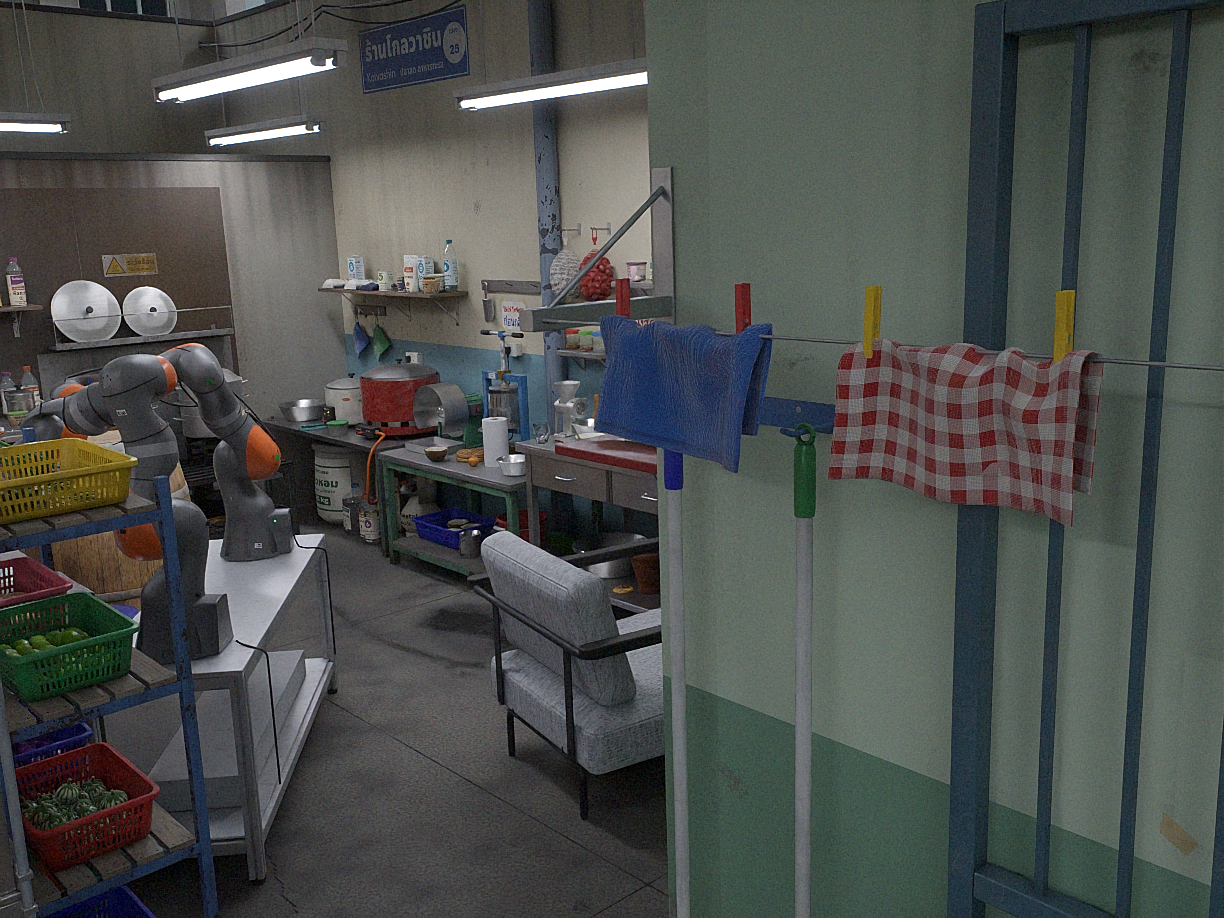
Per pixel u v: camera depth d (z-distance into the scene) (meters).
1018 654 1.380
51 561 3.090
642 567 4.939
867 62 1.397
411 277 6.498
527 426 5.772
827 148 1.459
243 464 4.076
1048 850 1.348
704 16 1.571
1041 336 1.292
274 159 7.100
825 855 1.667
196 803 2.525
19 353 6.281
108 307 6.487
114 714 4.442
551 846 3.407
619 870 3.273
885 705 1.540
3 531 2.193
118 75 7.836
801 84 1.472
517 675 3.833
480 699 4.452
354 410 6.791
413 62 6.511
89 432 3.254
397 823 3.568
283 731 3.894
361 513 6.674
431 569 6.111
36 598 2.701
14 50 7.398
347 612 5.490
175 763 3.474
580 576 3.365
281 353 7.312
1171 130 1.108
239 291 7.071
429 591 5.754
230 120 8.278
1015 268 1.301
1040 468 1.038
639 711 3.492
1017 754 1.405
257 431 4.073
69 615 2.671
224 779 3.383
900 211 1.397
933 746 1.494
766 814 1.742
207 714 3.809
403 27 6.525
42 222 6.273
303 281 7.349
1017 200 1.286
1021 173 1.277
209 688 3.131
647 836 3.443
